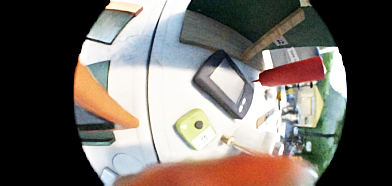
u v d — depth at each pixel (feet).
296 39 0.467
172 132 0.409
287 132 13.287
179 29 0.455
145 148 0.319
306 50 0.707
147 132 0.343
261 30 0.582
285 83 0.501
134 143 0.292
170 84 0.424
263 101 0.947
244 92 0.608
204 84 0.447
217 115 0.566
